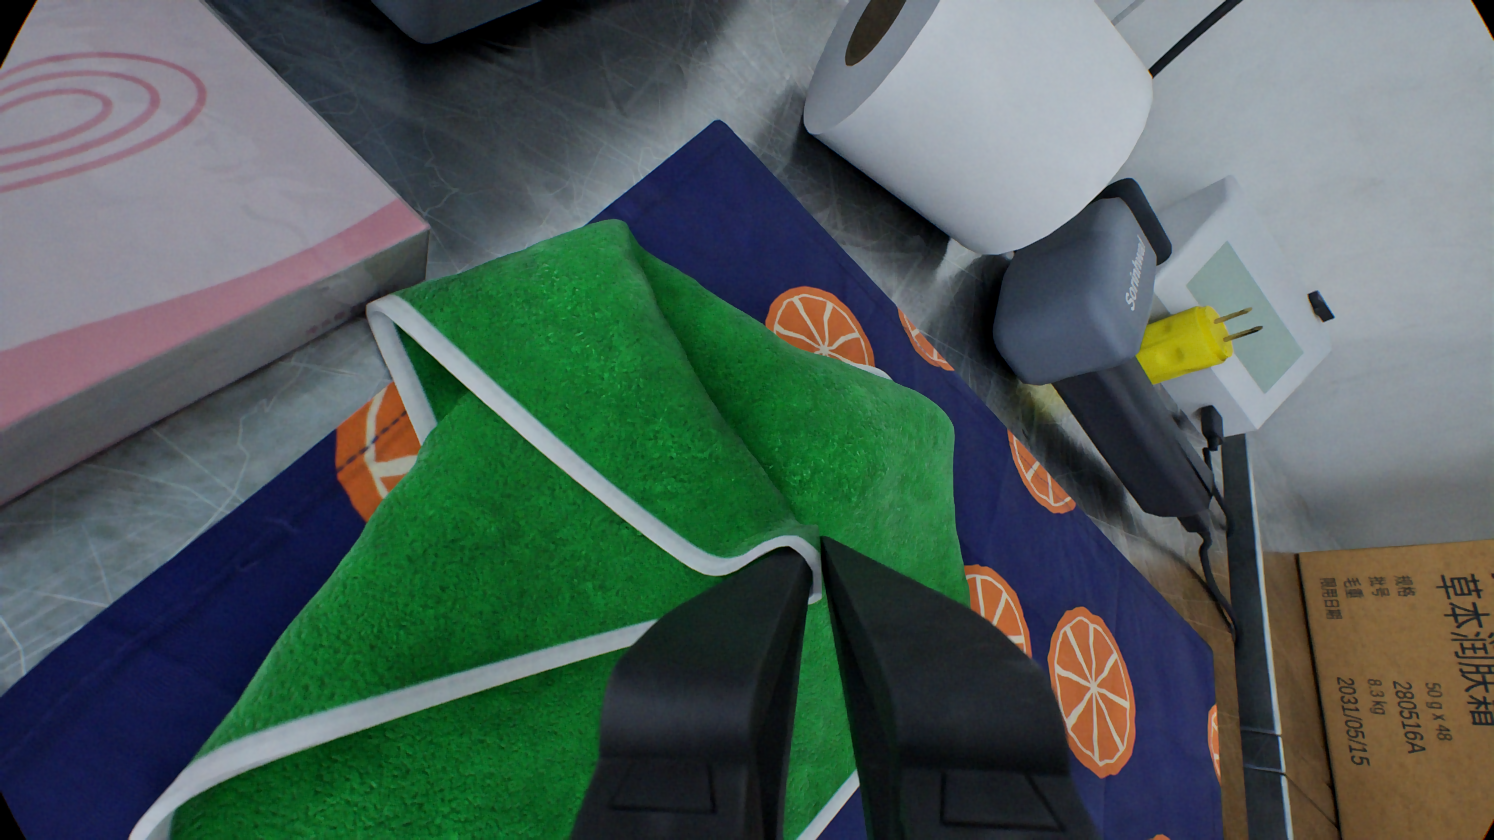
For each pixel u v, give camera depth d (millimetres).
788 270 209
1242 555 415
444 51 156
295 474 110
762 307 196
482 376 123
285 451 111
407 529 106
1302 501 506
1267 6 336
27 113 87
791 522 144
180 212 95
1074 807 58
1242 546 419
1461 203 360
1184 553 335
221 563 101
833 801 153
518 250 151
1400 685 359
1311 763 346
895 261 252
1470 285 387
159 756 91
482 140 155
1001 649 71
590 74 184
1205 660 307
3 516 89
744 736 65
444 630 102
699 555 136
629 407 136
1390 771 338
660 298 164
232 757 81
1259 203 405
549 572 121
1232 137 385
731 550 138
